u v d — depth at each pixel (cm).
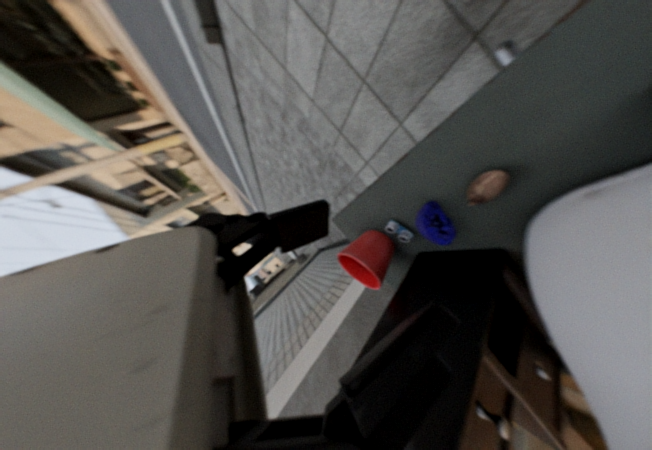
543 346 18.4
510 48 22.7
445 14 45.3
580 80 8.3
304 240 9.6
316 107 98.5
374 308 51.9
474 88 50.3
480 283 15.0
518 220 14.0
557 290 8.1
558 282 8.1
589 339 6.5
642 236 6.4
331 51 72.1
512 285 16.6
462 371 11.1
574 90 8.6
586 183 10.2
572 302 7.3
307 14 69.3
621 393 5.4
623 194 7.7
